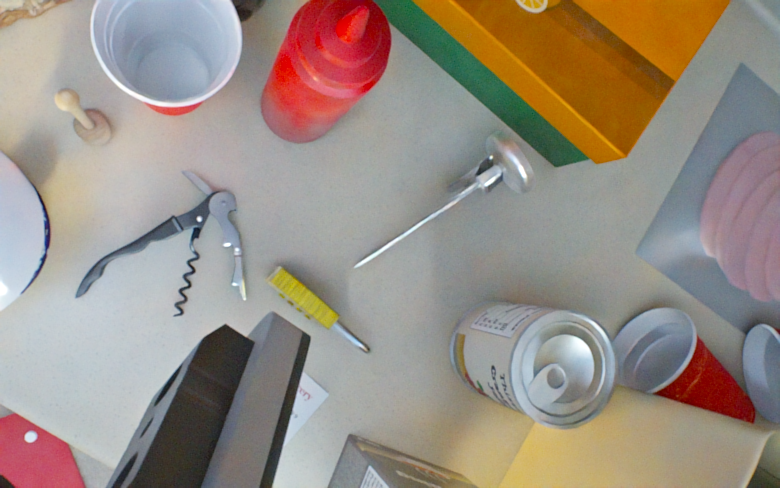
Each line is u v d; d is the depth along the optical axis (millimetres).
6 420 1274
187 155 493
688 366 513
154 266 487
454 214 546
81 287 462
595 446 480
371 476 442
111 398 479
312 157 517
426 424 539
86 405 475
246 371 92
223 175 499
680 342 575
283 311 510
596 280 579
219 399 87
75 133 474
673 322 562
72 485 1303
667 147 598
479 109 552
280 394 89
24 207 393
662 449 425
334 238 521
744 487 360
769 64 626
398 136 534
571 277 573
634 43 481
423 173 539
